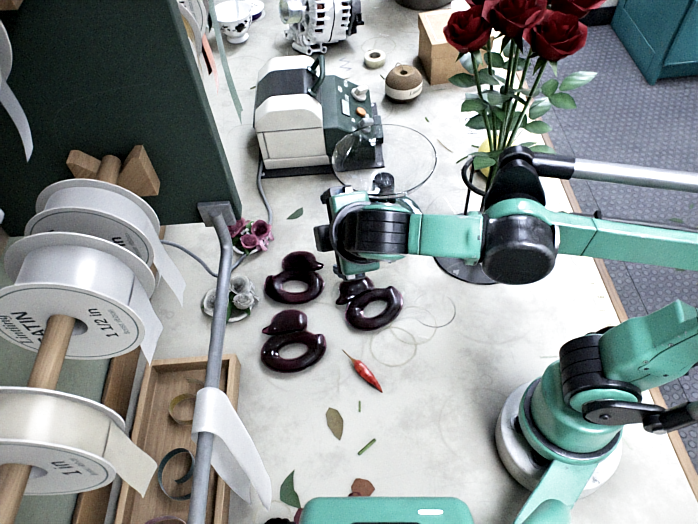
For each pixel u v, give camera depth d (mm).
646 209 2128
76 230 401
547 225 395
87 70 402
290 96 989
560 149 2366
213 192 505
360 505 292
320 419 760
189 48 405
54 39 382
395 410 761
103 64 399
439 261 908
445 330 833
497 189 416
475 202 992
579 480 606
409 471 710
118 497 714
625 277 1942
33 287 339
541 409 605
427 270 905
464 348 813
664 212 2113
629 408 511
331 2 1219
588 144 2374
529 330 825
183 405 777
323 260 933
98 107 427
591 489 647
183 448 724
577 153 2344
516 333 823
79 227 399
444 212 983
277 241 966
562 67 2725
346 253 486
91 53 391
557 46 551
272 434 752
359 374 798
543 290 867
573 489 601
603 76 2659
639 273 1949
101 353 408
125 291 383
